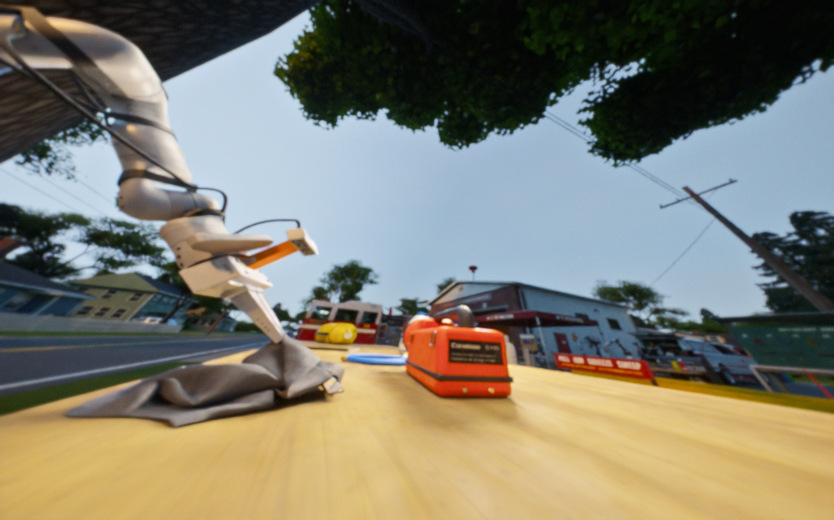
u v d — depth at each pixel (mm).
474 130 10380
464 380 278
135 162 297
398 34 6407
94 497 81
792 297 19054
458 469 116
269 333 263
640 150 6894
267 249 316
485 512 87
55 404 165
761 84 4610
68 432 126
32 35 261
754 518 94
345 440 139
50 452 107
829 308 5947
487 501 93
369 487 97
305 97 9347
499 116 8445
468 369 288
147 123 323
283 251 323
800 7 3890
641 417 237
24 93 1028
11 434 120
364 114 9734
